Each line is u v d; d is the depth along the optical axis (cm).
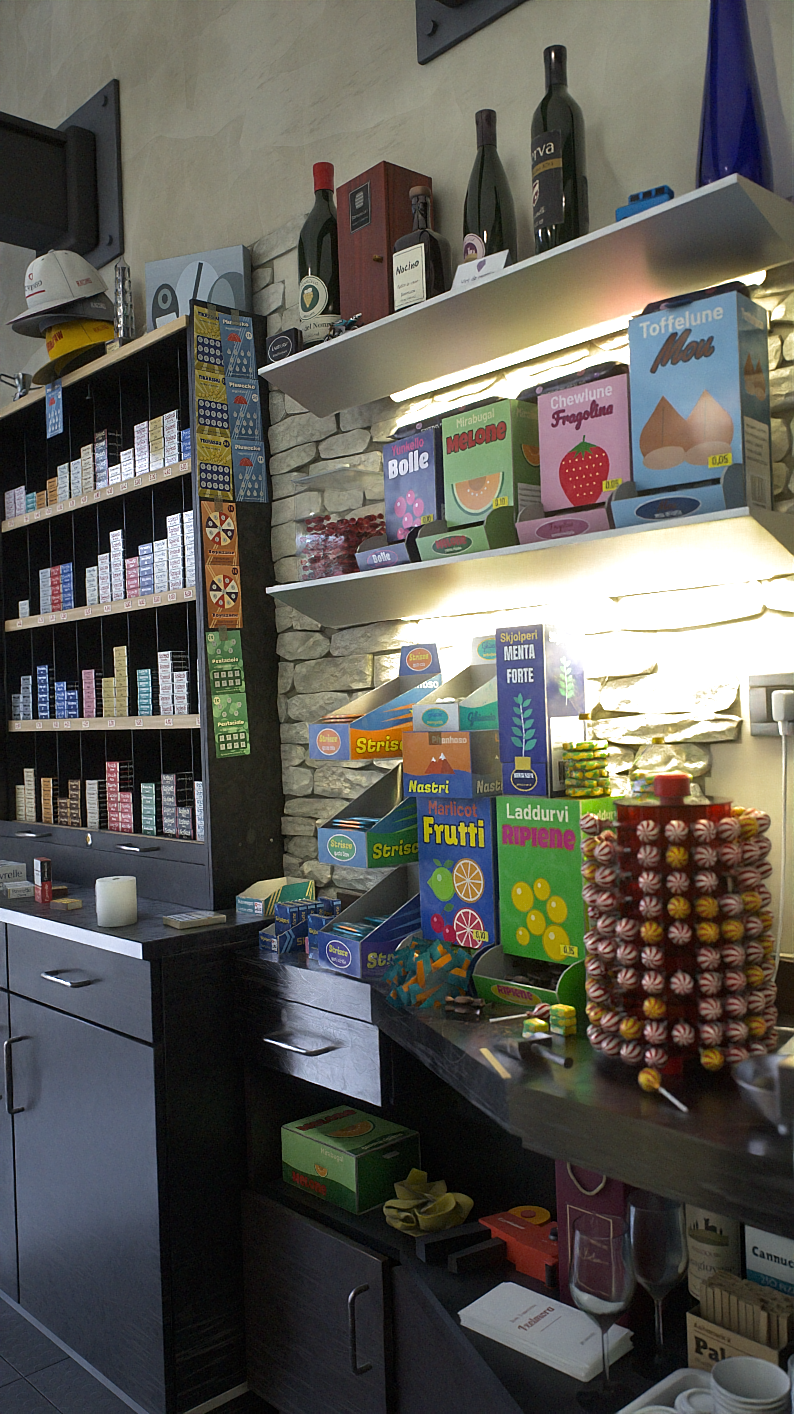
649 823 124.2
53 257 252.0
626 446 152.4
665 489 147.1
